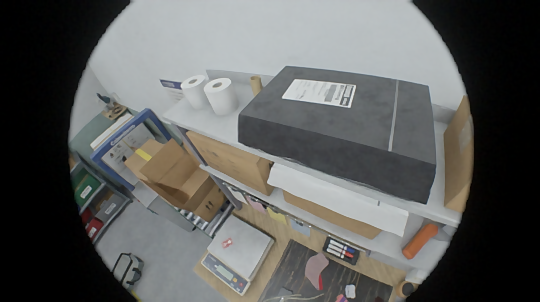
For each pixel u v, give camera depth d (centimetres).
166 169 123.8
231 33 51.1
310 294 80.8
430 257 41.9
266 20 43.0
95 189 185.5
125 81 129.9
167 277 162.4
